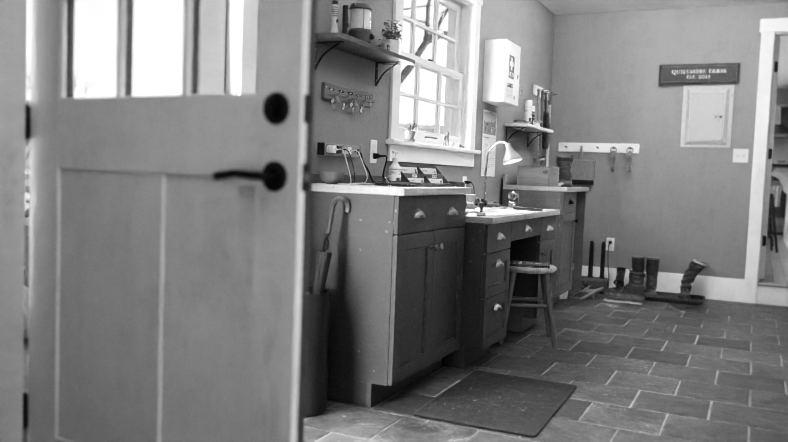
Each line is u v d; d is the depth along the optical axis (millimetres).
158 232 1756
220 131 1649
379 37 3777
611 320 5244
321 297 2936
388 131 3933
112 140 1825
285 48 1551
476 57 5015
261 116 1589
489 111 5361
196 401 1726
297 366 1582
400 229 3035
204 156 1675
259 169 1596
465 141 5017
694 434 2919
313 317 2922
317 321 2932
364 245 3076
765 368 4029
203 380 1713
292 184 1554
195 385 1726
